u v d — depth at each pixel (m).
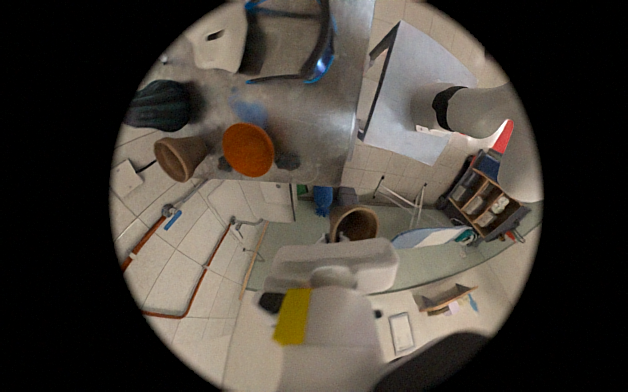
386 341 0.561
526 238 0.527
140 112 0.072
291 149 0.258
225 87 0.157
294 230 1.288
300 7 0.083
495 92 0.077
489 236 0.841
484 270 0.908
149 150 0.180
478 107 0.114
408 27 0.144
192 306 0.296
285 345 0.057
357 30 0.110
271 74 0.156
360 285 0.130
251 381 0.295
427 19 0.363
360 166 1.418
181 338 0.184
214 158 0.258
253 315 0.630
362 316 0.072
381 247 0.165
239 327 0.541
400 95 0.276
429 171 1.428
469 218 1.181
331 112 0.208
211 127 0.205
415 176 1.495
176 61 0.091
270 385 0.304
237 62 0.121
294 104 0.196
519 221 0.633
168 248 0.255
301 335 0.058
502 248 0.817
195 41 0.076
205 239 0.448
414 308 0.733
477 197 1.086
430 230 0.869
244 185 0.763
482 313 0.538
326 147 0.257
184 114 0.151
